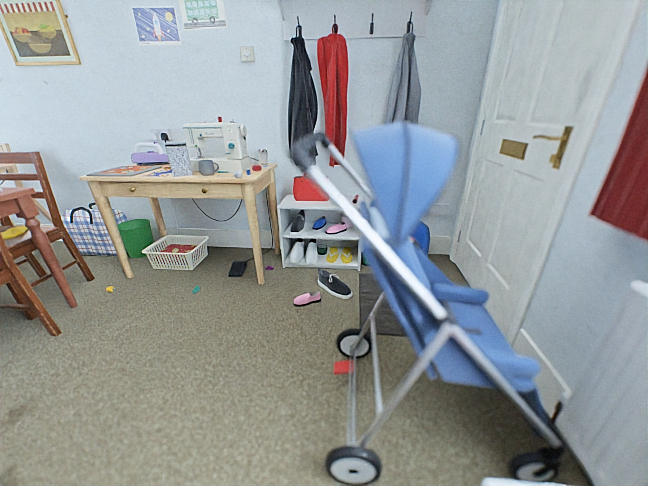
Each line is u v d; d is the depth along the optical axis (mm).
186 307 1713
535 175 1239
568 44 1075
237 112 1998
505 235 1476
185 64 1896
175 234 2466
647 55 775
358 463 831
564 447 796
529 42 1321
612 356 752
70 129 2161
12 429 1059
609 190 759
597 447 784
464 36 1694
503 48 1547
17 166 2338
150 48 1874
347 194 2185
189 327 1553
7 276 1321
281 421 1078
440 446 994
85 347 1427
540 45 1233
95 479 912
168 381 1243
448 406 1128
